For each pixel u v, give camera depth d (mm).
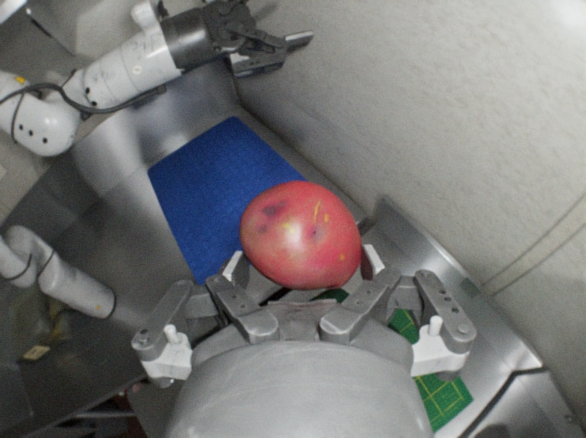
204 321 514
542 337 264
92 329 519
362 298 105
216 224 635
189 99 767
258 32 241
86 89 201
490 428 292
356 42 320
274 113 722
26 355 383
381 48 292
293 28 405
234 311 103
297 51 447
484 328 395
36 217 608
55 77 432
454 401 351
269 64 256
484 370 369
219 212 652
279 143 757
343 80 402
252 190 674
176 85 704
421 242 460
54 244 694
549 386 241
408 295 127
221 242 607
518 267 281
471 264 381
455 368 79
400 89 316
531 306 277
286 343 57
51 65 400
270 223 153
